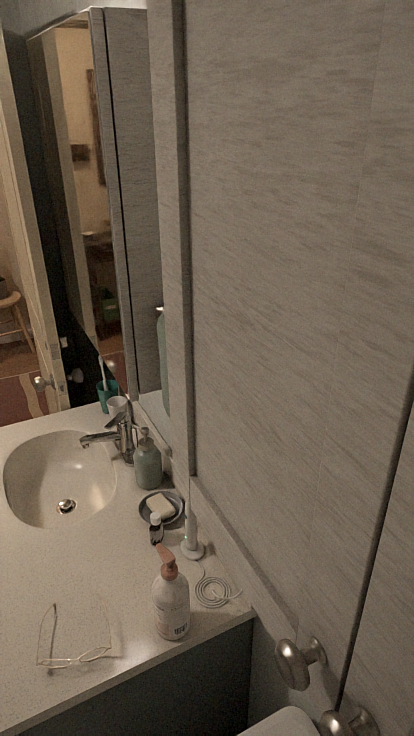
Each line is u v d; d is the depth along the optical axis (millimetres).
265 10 263
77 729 950
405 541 248
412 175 194
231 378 410
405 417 232
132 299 945
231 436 438
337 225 251
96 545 1175
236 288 365
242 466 431
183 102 371
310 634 369
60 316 2416
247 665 1143
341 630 326
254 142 301
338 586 317
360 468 267
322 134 246
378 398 242
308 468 332
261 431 382
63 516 1439
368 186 216
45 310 1504
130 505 1287
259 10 268
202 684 1089
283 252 300
